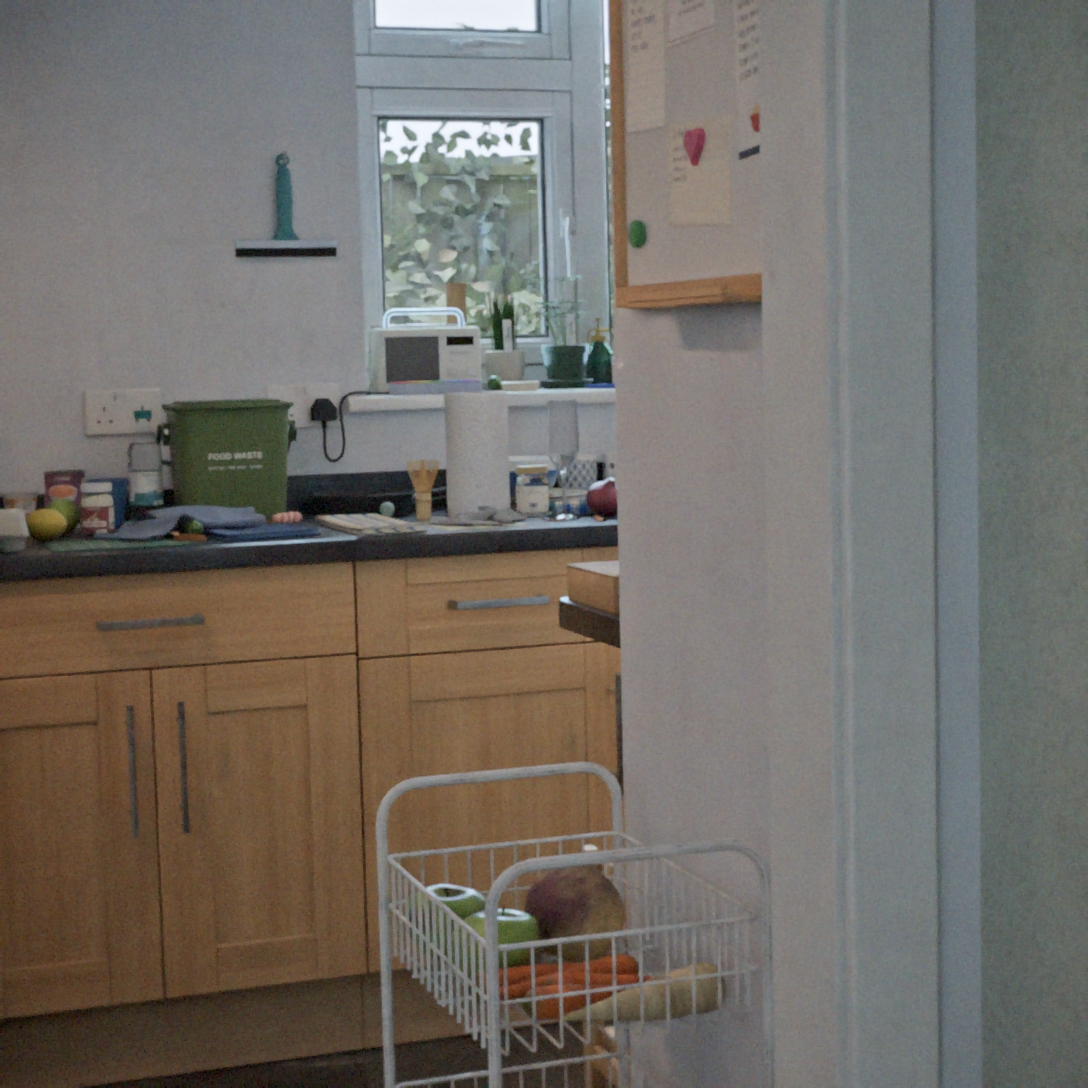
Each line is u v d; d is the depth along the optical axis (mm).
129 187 3929
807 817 1405
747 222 1919
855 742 1352
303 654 3495
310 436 4080
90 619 3375
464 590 3584
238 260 4007
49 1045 3457
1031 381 1314
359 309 4092
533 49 4413
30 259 3880
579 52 4440
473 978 1903
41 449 3914
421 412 4150
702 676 2104
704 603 2089
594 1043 2682
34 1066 3452
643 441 2224
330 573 3499
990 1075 1408
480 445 3791
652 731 2244
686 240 2058
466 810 3616
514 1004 2005
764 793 1976
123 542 3476
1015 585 1345
